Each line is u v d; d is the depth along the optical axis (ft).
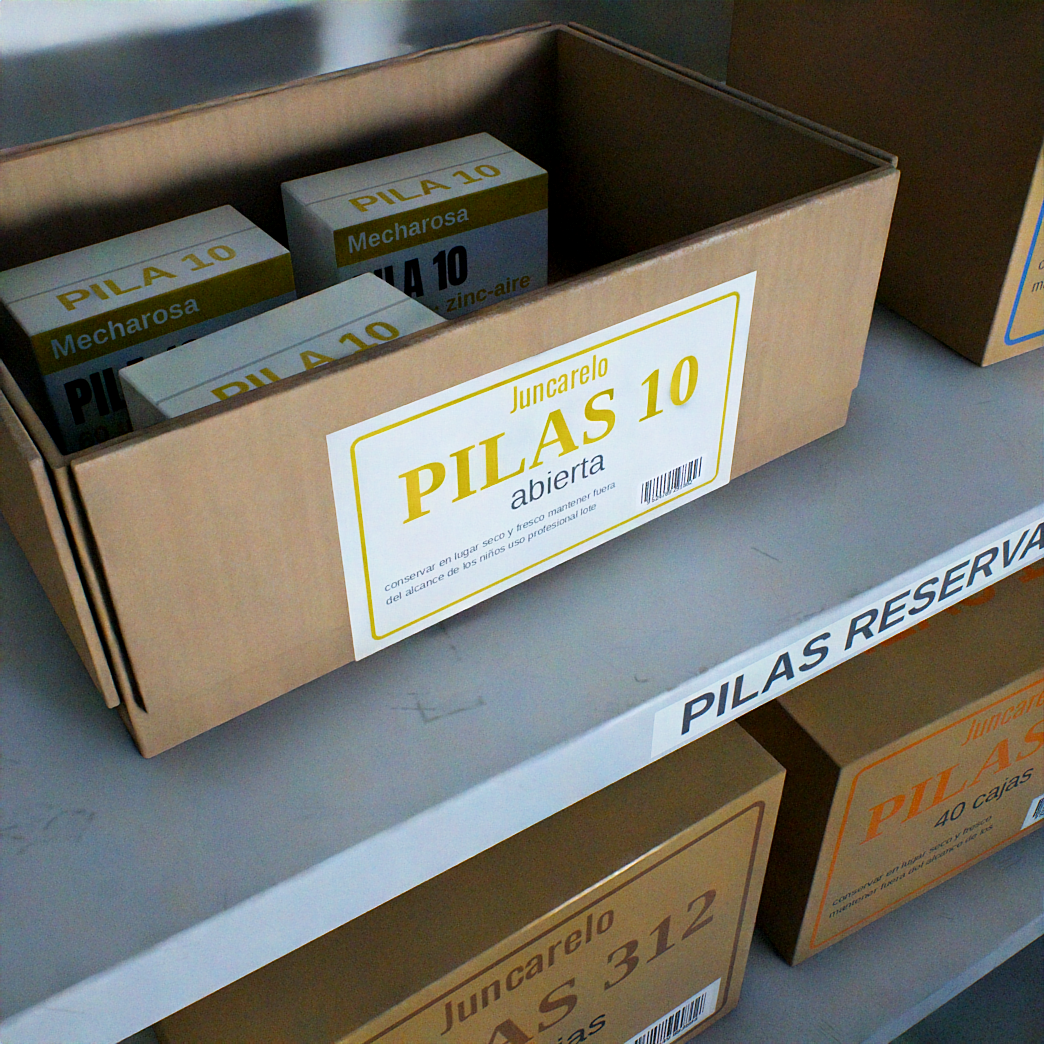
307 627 1.178
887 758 2.060
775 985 2.359
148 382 1.207
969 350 1.693
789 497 1.468
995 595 2.315
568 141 1.861
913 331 1.768
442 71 1.704
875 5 1.661
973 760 2.244
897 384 1.658
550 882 1.728
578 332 1.181
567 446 1.257
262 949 1.090
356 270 1.517
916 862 2.392
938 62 1.590
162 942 1.017
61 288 1.366
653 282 1.205
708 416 1.371
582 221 1.907
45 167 1.458
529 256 1.652
